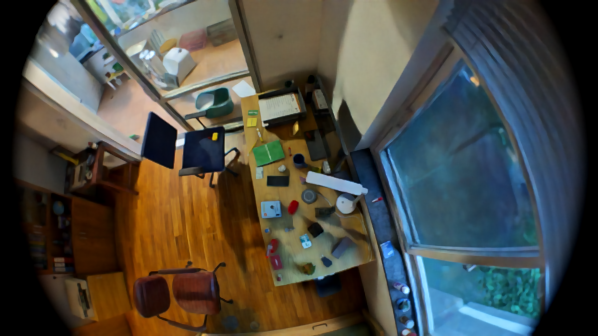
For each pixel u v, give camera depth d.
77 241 1.163
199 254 1.841
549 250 0.154
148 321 1.478
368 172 1.195
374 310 1.369
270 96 1.504
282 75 1.605
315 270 1.116
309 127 1.497
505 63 0.234
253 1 0.919
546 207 0.181
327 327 1.423
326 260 1.147
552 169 0.163
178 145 2.282
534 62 0.159
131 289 1.613
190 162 1.687
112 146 1.696
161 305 1.106
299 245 1.208
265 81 1.623
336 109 1.402
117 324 1.229
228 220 1.976
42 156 0.998
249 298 1.691
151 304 1.014
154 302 1.052
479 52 0.283
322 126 1.229
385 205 1.122
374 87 0.784
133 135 2.211
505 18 0.183
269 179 1.352
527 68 0.179
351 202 1.271
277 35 1.206
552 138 0.158
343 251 1.159
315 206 1.295
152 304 1.023
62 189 1.276
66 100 0.972
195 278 1.355
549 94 0.150
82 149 1.475
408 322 0.780
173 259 1.805
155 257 1.797
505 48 0.217
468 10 0.261
